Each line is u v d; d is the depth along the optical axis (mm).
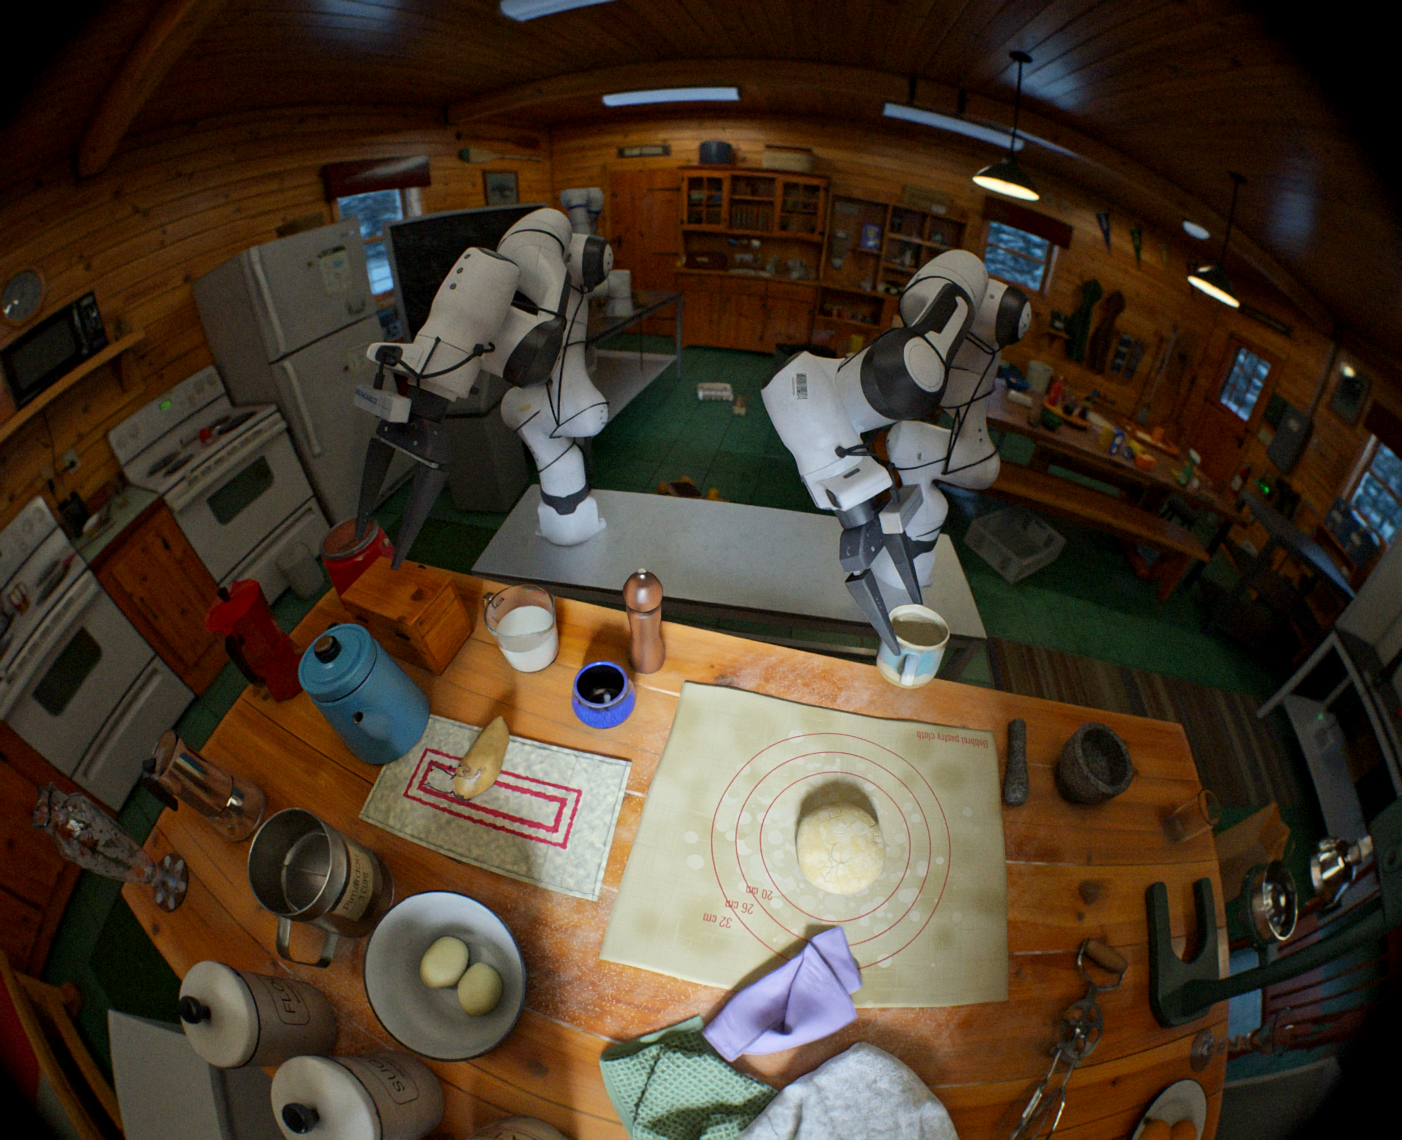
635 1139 261
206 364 1628
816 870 470
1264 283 1514
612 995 388
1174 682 1635
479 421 2122
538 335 530
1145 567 2232
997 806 526
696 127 3437
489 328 457
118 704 1084
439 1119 250
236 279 1272
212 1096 200
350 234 1678
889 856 495
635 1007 379
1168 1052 192
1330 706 1097
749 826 533
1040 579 2208
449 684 674
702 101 2942
